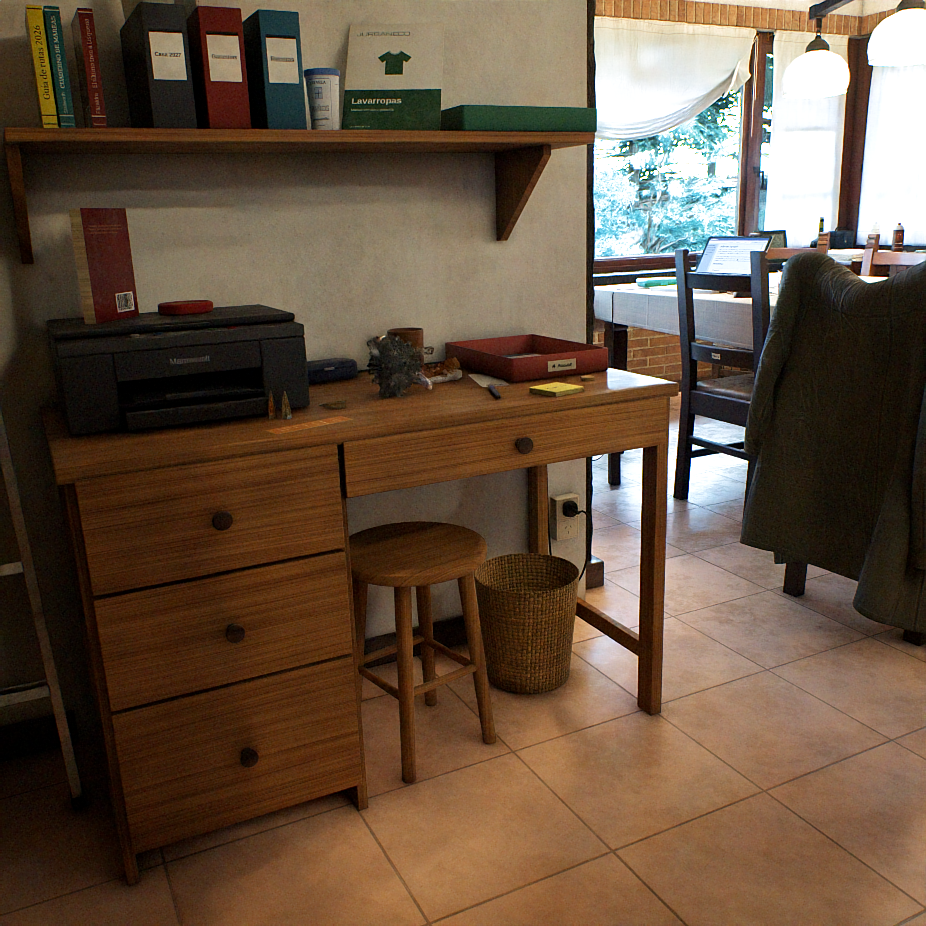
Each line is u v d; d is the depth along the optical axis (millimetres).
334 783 1660
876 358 2217
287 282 1973
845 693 2075
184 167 1827
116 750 1481
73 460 1367
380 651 1952
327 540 1543
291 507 1500
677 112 5141
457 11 2004
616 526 3237
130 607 1418
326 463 1510
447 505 2280
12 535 1839
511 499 2362
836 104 5702
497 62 2072
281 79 1626
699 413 3373
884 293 2128
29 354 1778
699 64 5161
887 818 1647
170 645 1461
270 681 1555
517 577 2266
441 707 2079
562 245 2258
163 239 1840
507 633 2071
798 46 5460
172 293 1871
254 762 1546
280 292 1971
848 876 1508
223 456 1435
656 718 2002
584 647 2342
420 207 2069
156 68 1532
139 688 1454
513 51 2084
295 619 1550
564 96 2167
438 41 1879
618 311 3850
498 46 2065
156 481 1392
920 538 2118
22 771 1886
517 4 2062
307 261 1982
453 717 2035
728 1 5149
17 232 1694
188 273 1877
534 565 2258
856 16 5563
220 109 1593
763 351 2415
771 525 2496
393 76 1859
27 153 1675
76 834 1683
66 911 1492
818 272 2300
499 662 2116
